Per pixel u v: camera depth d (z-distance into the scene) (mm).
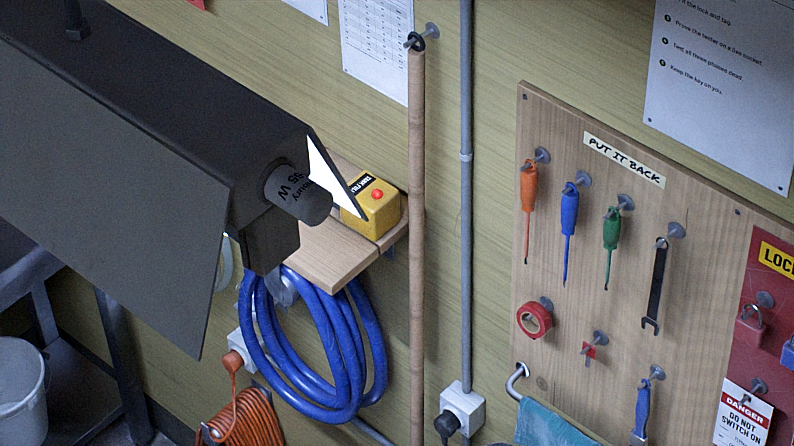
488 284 2453
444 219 2436
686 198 1992
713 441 2189
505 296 2439
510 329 2455
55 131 872
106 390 3749
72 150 866
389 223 2403
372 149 2467
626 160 2031
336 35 2359
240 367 3301
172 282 840
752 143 1872
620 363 2298
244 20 2517
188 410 3646
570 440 2393
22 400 3724
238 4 2502
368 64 2338
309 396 2917
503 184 2275
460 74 2168
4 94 893
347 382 2713
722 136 1901
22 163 899
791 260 1919
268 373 2911
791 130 1817
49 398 3738
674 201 2011
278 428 3301
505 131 2200
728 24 1792
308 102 2521
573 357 2376
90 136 853
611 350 2296
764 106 1825
